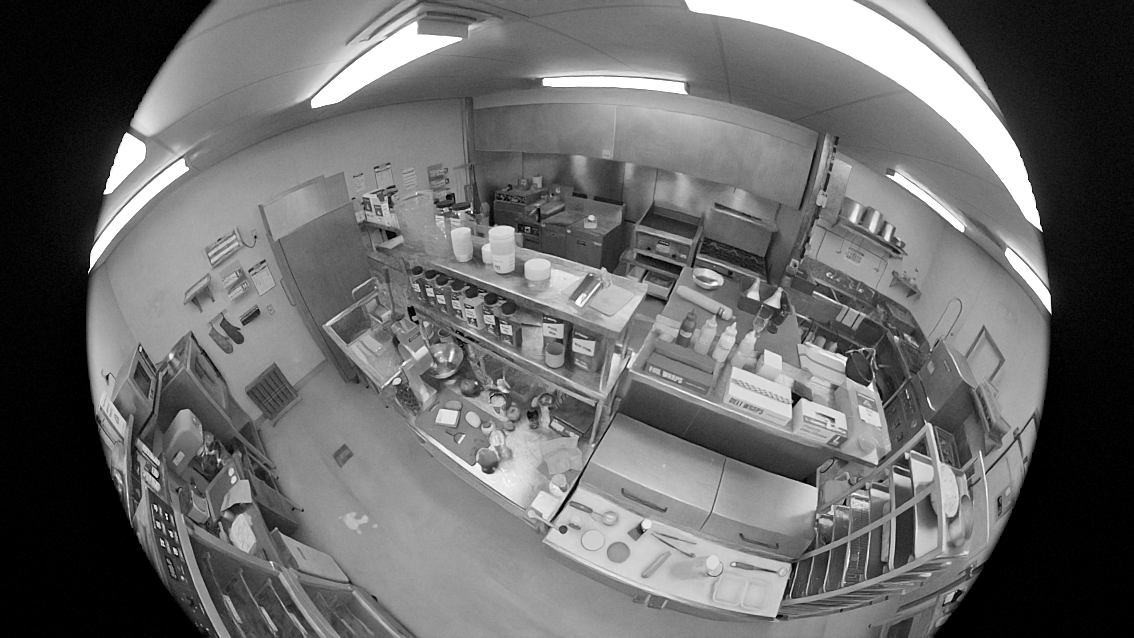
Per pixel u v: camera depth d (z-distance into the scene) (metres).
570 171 4.467
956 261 1.278
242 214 1.392
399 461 2.091
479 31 0.695
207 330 1.285
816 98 0.786
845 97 0.564
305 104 0.955
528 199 4.205
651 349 1.152
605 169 4.166
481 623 1.179
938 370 1.227
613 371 1.229
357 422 2.317
